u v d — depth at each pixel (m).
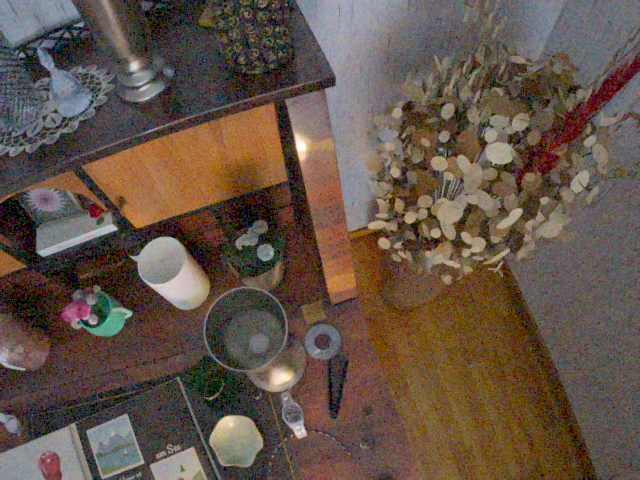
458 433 1.411
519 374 1.487
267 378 0.772
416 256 1.210
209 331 0.550
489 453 1.366
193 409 0.770
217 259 0.911
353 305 0.848
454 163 0.650
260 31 0.475
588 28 0.842
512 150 0.591
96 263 0.895
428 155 0.690
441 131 0.651
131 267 0.914
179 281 0.735
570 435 1.356
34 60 0.607
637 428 0.987
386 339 1.592
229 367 0.512
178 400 0.767
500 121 0.566
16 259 0.703
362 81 0.980
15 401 0.780
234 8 0.440
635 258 0.918
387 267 1.364
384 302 1.659
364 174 1.376
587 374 1.230
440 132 0.651
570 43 0.925
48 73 0.590
